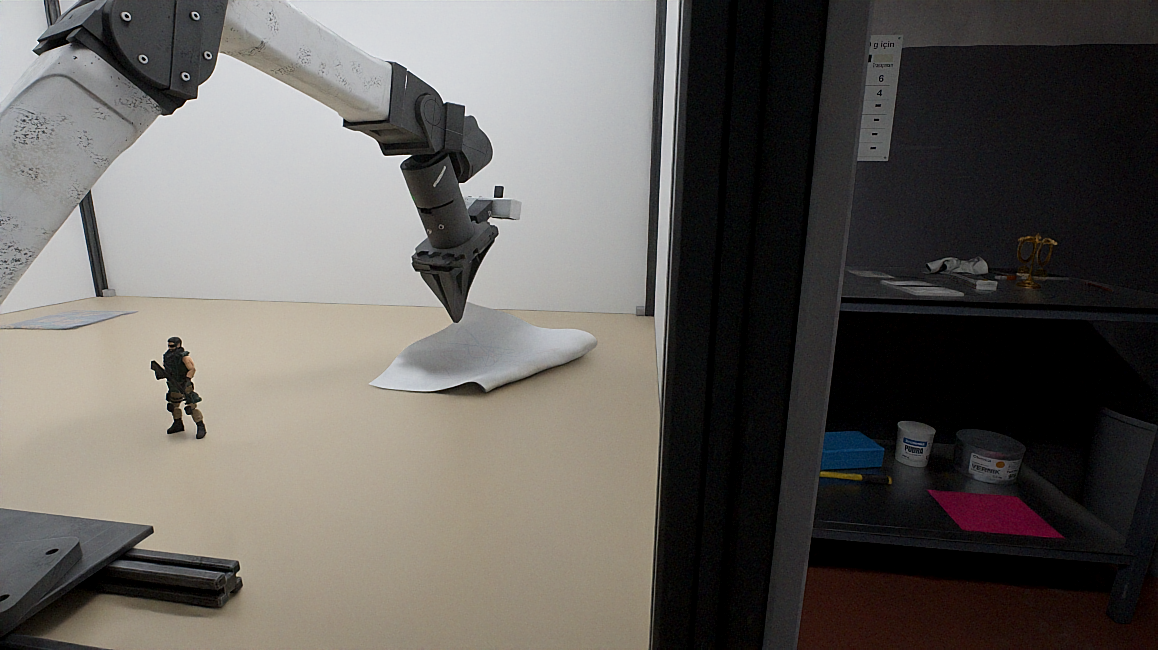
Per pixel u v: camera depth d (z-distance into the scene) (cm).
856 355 207.0
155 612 31.5
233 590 33.0
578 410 63.0
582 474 48.4
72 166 32.4
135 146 123.0
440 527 40.4
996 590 158.1
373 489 45.5
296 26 43.9
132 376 73.2
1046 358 196.3
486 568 35.9
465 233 65.4
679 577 9.5
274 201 121.4
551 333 83.2
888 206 193.7
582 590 34.0
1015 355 192.9
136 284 131.1
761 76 8.0
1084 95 176.5
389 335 96.5
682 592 9.6
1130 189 180.2
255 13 40.5
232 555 36.8
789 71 7.5
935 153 187.5
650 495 45.0
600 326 104.6
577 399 66.5
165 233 126.9
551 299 117.9
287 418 59.9
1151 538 138.3
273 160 119.3
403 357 75.3
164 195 124.8
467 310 72.0
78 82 31.7
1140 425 158.3
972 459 178.9
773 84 7.6
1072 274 188.9
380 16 109.5
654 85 103.7
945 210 191.0
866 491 171.9
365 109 51.2
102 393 66.7
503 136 111.6
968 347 199.9
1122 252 184.8
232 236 124.8
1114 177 180.2
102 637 29.6
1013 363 193.8
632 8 103.0
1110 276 187.0
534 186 113.0
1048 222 186.5
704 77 7.7
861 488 173.7
